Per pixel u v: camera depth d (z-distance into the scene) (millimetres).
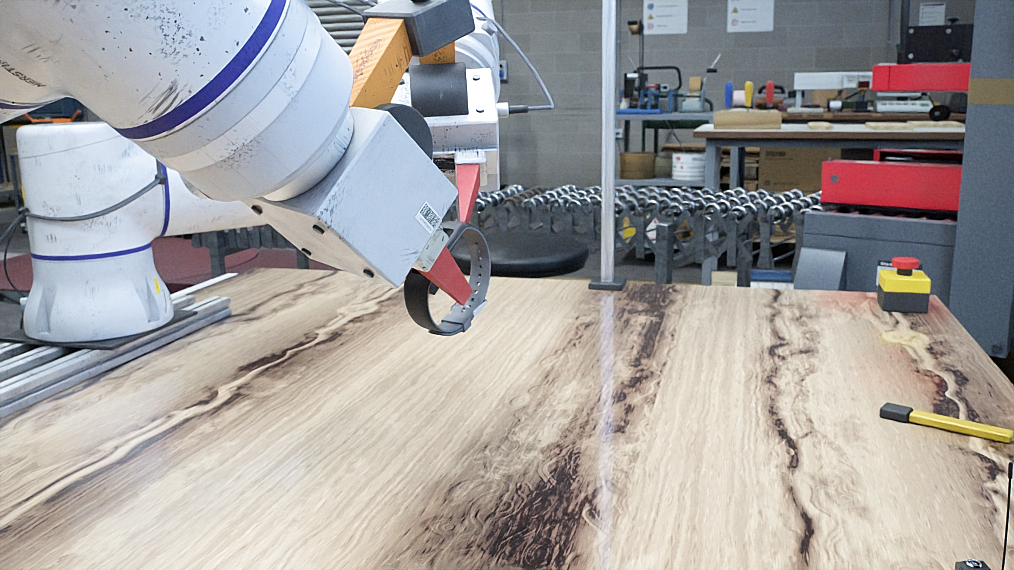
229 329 1337
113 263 1165
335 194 401
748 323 1318
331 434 922
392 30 438
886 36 7876
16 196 8362
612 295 1509
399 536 708
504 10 8817
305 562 670
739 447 869
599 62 8663
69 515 749
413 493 784
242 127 355
